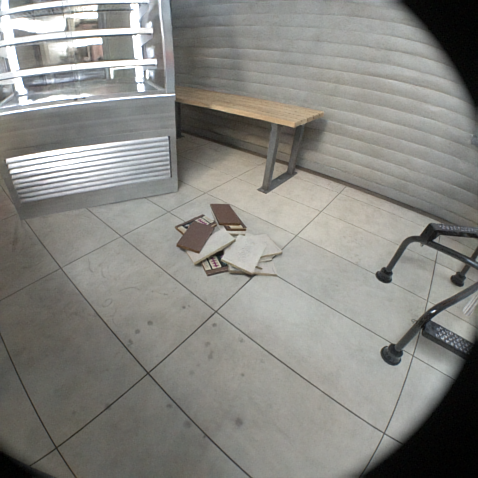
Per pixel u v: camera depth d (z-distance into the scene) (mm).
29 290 968
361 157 1602
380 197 1579
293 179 1755
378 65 1314
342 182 1735
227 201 1514
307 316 891
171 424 624
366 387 683
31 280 1010
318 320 877
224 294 970
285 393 685
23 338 803
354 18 1281
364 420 611
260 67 1812
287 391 690
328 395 675
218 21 1864
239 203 1497
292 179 1754
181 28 2131
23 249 1160
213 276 1042
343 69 1453
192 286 1000
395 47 1210
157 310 911
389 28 1182
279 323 870
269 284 1010
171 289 988
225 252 1066
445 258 1115
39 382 693
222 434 606
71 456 547
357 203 1512
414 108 1279
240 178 1759
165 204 1483
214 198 1542
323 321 873
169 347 801
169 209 1441
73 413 633
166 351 790
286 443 583
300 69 1629
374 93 1394
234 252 1039
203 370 743
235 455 566
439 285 982
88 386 695
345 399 661
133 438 594
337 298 952
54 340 805
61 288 982
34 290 969
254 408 656
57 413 629
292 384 705
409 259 1116
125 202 1498
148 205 1474
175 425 623
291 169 1778
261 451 571
